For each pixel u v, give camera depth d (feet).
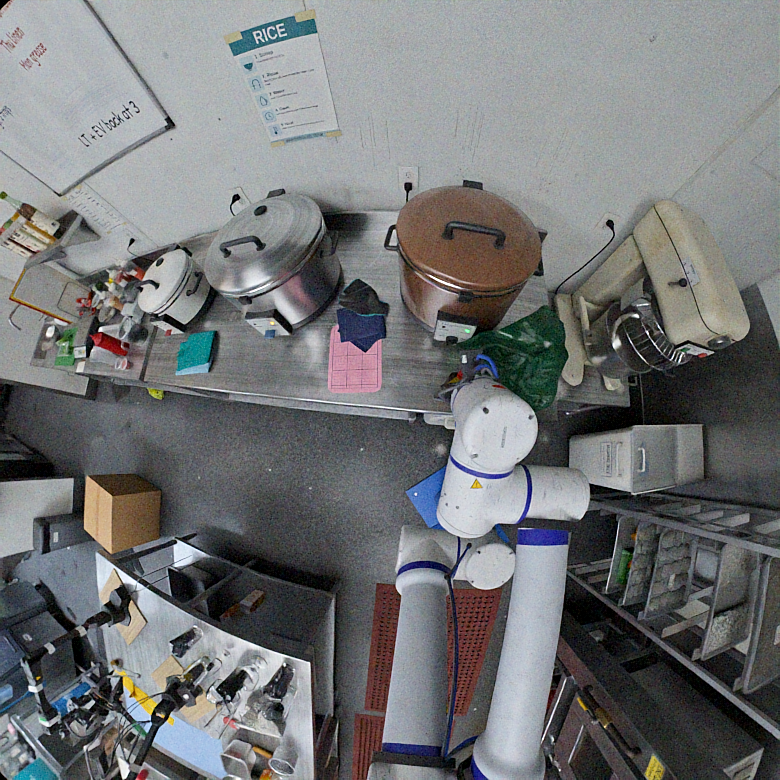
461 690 3.929
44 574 4.381
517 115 1.370
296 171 2.190
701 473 2.738
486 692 3.858
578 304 3.026
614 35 0.554
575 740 1.538
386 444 5.436
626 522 3.082
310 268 2.150
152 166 1.614
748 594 1.087
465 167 2.080
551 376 2.266
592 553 4.619
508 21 0.676
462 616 4.479
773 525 1.236
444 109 1.455
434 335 2.534
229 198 2.431
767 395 1.741
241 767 1.347
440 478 5.207
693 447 2.857
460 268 1.695
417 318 2.629
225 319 2.934
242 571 4.158
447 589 1.784
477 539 2.194
